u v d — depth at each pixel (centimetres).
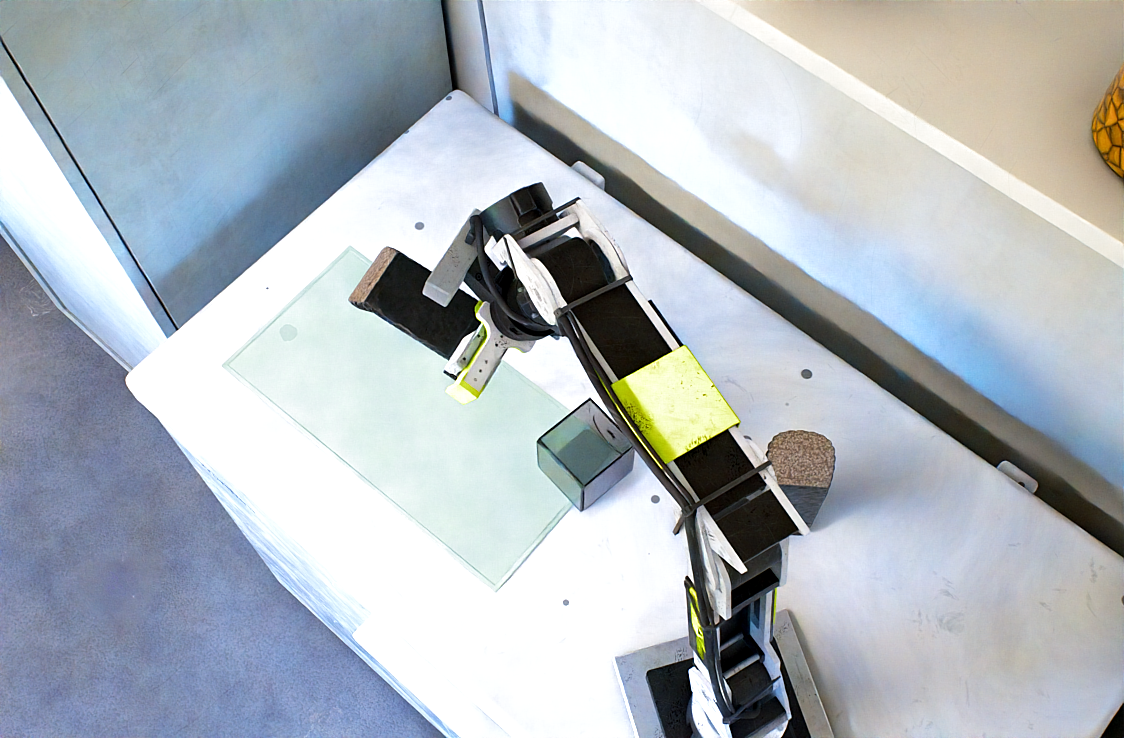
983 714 127.3
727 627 110.5
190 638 217.6
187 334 148.5
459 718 129.6
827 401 143.6
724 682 108.3
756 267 163.0
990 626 131.5
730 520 87.2
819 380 144.8
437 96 181.8
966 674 129.2
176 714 211.7
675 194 164.0
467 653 130.8
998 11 77.6
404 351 147.0
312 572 157.3
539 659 130.4
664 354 92.8
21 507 229.0
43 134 126.0
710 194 157.9
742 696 111.9
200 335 148.5
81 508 228.8
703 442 89.5
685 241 171.2
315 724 210.7
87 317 220.6
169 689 213.6
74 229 157.5
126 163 138.1
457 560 135.2
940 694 128.3
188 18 131.8
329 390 144.8
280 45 146.5
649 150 160.6
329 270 152.2
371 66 163.9
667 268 152.0
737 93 138.6
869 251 142.8
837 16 77.6
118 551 225.0
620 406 89.2
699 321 148.6
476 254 107.2
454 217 155.7
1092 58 75.9
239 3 136.5
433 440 141.7
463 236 107.5
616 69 152.3
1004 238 125.0
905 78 75.3
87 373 241.5
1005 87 74.9
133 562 224.0
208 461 142.9
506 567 134.8
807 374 145.2
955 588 133.4
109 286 172.7
